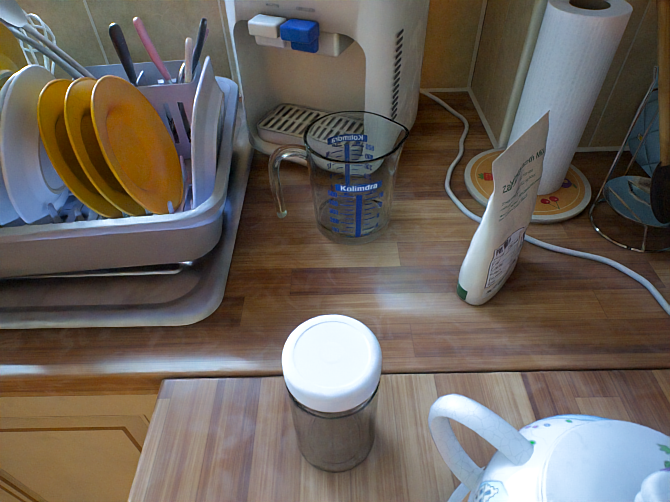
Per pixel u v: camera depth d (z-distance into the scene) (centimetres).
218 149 57.6
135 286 53.6
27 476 71.9
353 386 29.7
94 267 53.0
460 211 61.7
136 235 49.3
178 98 62.1
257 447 40.0
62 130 54.4
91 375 45.4
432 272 54.0
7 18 58.8
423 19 62.2
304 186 66.4
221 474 38.4
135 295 52.6
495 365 45.2
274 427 41.2
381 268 54.6
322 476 38.2
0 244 48.5
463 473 34.0
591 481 24.4
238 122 79.8
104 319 49.7
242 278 54.0
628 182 59.9
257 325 49.2
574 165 68.6
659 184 53.7
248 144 73.9
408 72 62.7
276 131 67.5
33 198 52.6
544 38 51.0
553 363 45.2
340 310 50.3
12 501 79.8
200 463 39.1
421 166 69.3
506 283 52.6
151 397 54.2
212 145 50.4
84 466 69.3
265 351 46.8
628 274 52.8
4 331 49.3
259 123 69.3
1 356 47.1
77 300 52.3
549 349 46.3
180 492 37.5
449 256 55.8
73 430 60.6
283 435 40.7
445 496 36.9
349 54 64.2
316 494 37.2
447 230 59.1
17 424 60.4
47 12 76.5
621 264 54.3
